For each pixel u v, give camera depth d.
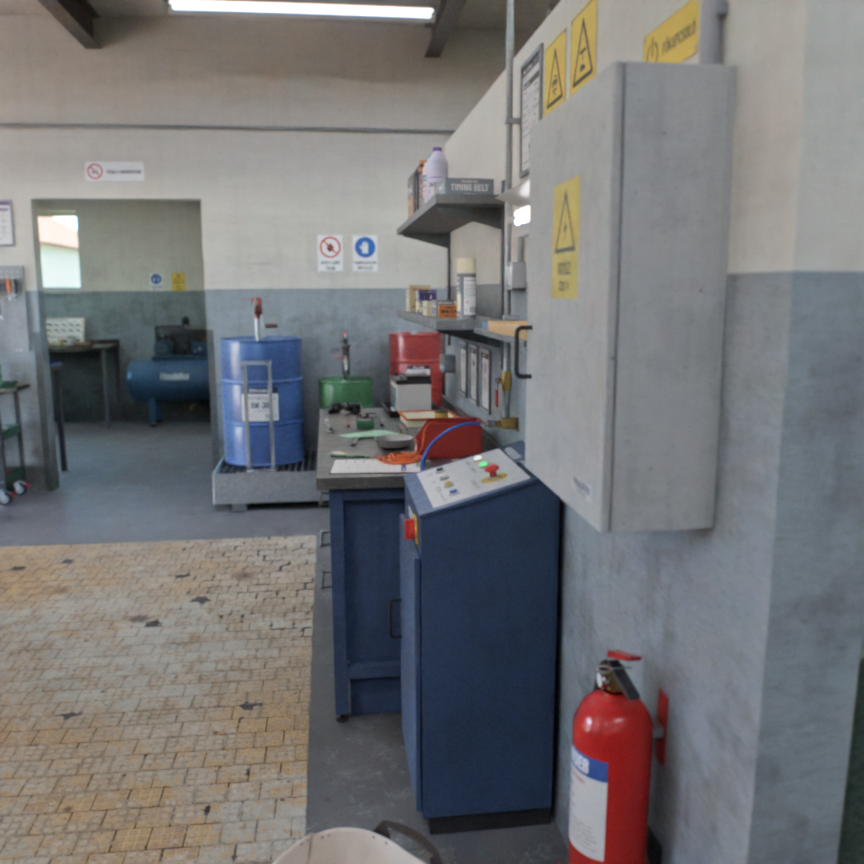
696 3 1.294
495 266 2.929
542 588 2.139
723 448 1.258
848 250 1.060
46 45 5.608
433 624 2.116
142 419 9.587
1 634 3.544
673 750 1.469
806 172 1.034
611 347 1.225
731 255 1.216
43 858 2.122
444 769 2.191
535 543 2.115
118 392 9.430
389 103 5.983
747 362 1.178
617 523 1.275
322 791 2.432
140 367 8.967
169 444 8.031
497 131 2.833
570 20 1.965
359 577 2.793
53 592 4.052
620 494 1.267
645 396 1.246
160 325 9.434
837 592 1.144
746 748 1.203
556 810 2.278
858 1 1.006
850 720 1.184
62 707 2.919
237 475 5.499
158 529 5.145
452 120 6.064
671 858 1.484
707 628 1.326
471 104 6.062
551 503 2.102
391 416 3.892
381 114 5.989
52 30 5.597
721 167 1.201
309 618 3.741
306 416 6.294
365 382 5.825
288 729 2.785
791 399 1.085
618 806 1.453
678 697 1.444
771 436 1.118
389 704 2.888
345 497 2.694
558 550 2.202
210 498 5.922
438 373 5.986
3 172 5.711
